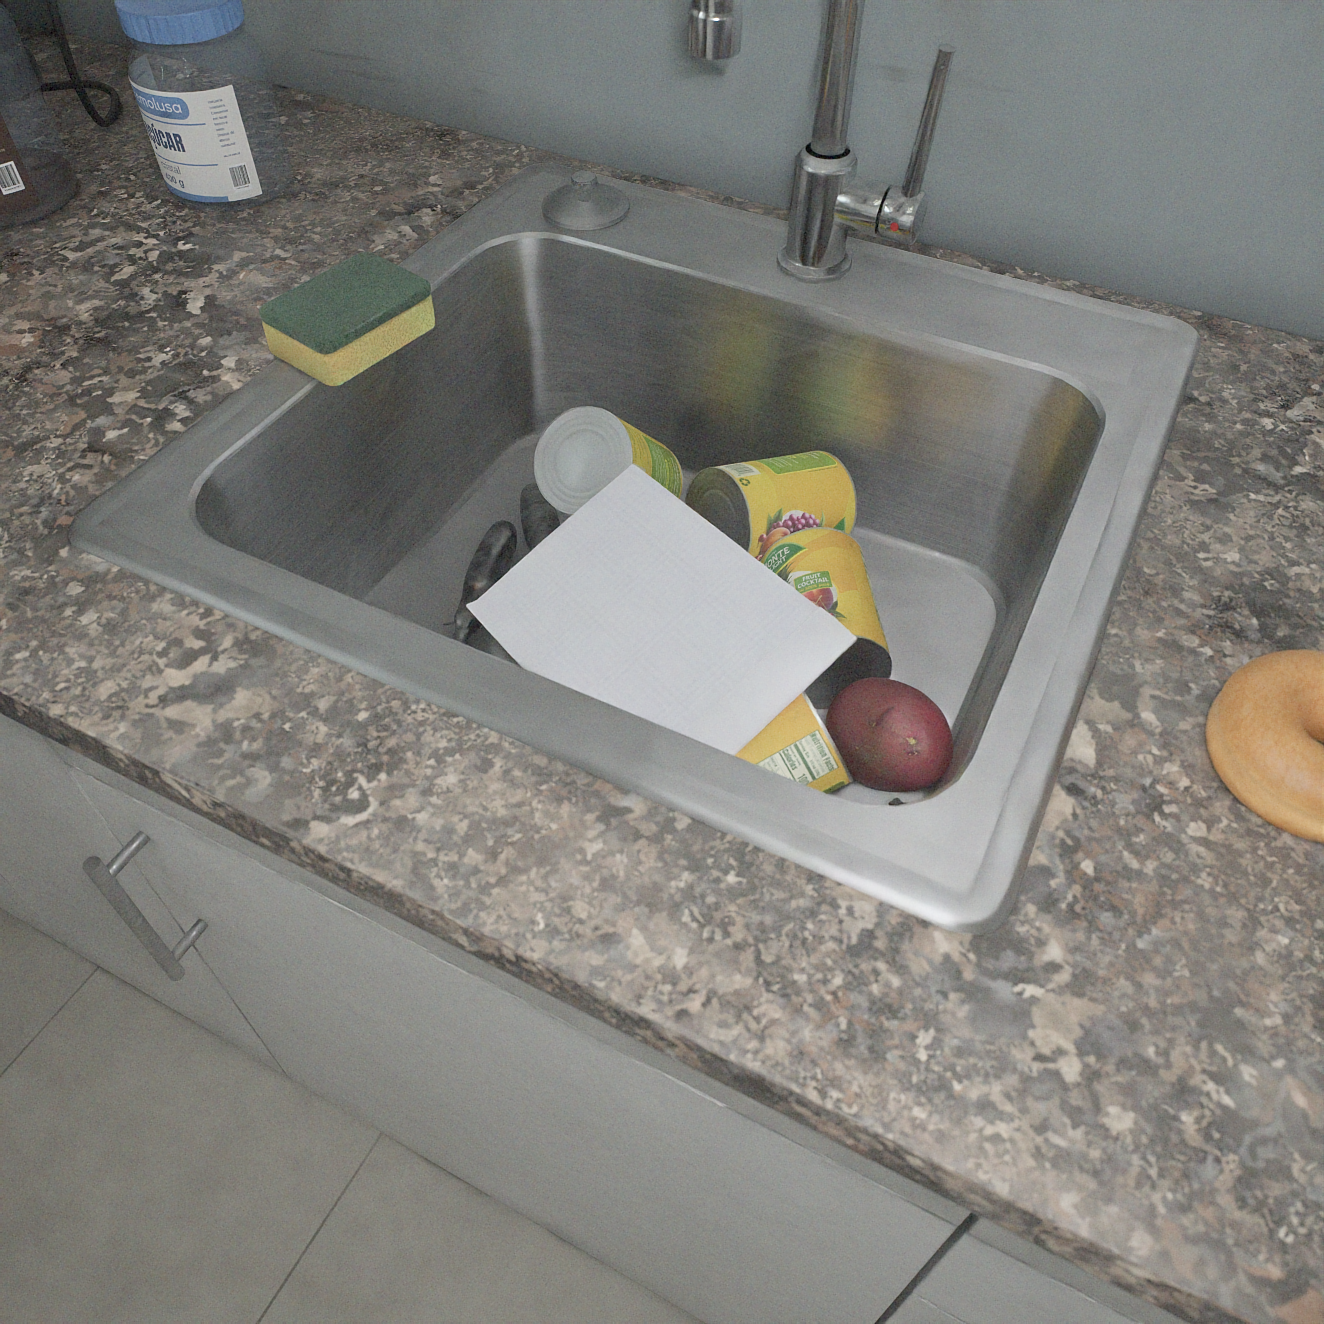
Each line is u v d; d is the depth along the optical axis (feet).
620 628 2.175
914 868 1.508
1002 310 2.430
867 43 2.393
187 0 2.444
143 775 1.672
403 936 2.055
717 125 2.685
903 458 2.590
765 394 2.656
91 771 2.278
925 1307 2.129
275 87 3.216
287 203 2.756
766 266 2.549
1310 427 2.171
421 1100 3.009
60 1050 4.349
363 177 2.848
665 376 2.762
